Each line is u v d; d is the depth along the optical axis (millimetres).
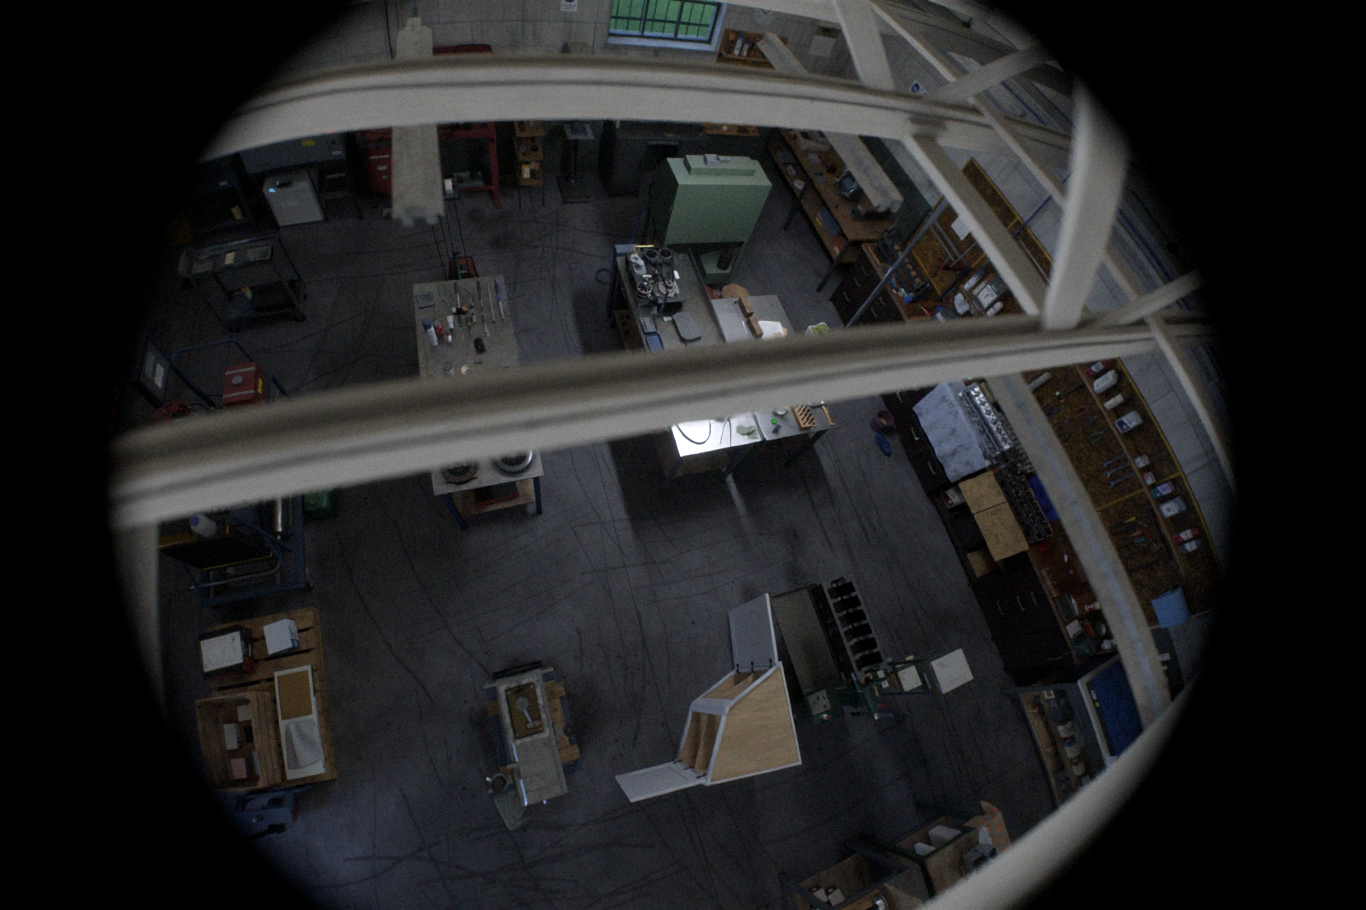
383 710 3219
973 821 2956
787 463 4676
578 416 947
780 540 4386
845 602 3270
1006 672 4310
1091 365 3624
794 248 6069
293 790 2649
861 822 3543
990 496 4049
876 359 1115
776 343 1069
